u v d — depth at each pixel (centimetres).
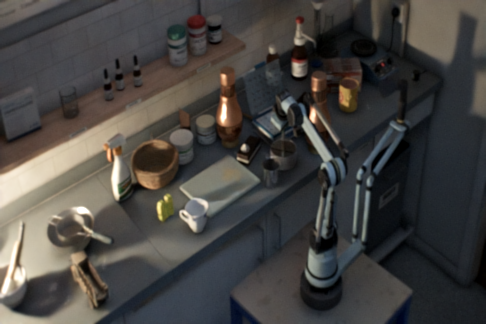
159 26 246.8
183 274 218.1
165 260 212.5
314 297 211.7
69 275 208.6
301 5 298.9
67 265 212.1
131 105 228.2
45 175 234.8
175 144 246.6
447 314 308.8
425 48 295.3
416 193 328.0
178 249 216.0
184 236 220.7
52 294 202.6
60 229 217.6
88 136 242.1
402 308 217.1
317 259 207.2
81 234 214.2
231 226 223.6
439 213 321.2
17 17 205.5
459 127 293.0
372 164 339.8
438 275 328.1
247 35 281.5
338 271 212.7
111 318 197.8
